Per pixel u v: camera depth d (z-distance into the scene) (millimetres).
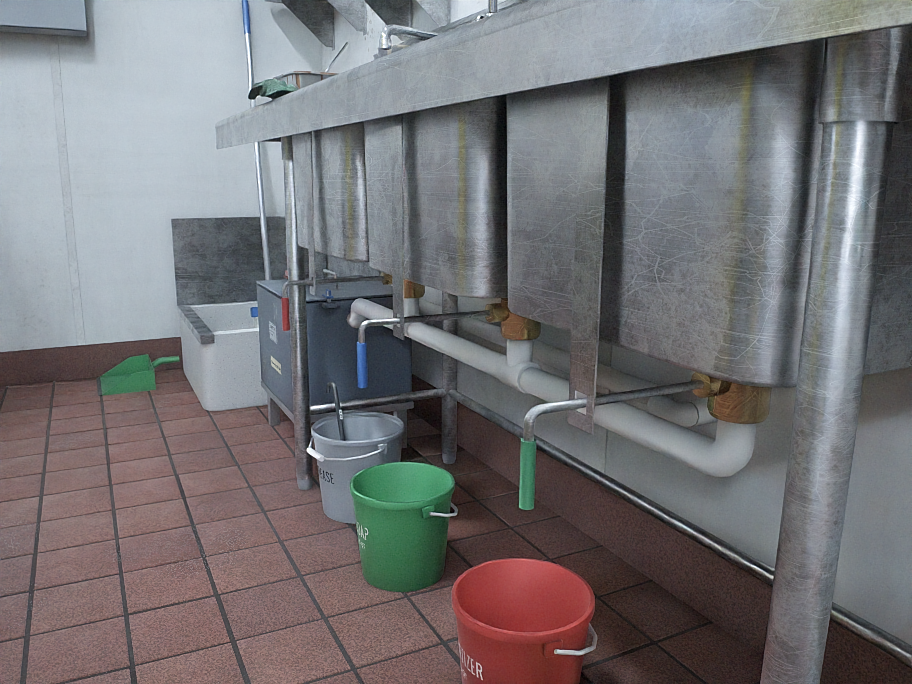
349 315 1945
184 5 2725
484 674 985
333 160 1353
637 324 648
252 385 2472
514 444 1861
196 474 1920
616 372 1403
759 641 1196
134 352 2882
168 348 2938
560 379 1117
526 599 1136
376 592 1382
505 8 1625
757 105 510
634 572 1459
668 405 1214
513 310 836
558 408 692
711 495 1278
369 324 1084
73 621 1270
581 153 671
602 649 1217
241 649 1206
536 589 1131
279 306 1981
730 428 800
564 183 721
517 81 674
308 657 1189
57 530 1600
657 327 625
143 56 2697
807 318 487
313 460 2027
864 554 1021
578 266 691
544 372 1157
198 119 2828
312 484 1868
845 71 440
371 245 1223
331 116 1162
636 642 1235
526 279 803
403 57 894
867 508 1011
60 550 1514
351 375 1992
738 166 529
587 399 698
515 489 1850
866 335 474
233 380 2440
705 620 1298
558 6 606
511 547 1557
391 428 1769
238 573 1441
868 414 998
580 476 1615
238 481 1880
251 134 1695
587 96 655
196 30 2761
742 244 535
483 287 942
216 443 2146
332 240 1411
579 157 674
